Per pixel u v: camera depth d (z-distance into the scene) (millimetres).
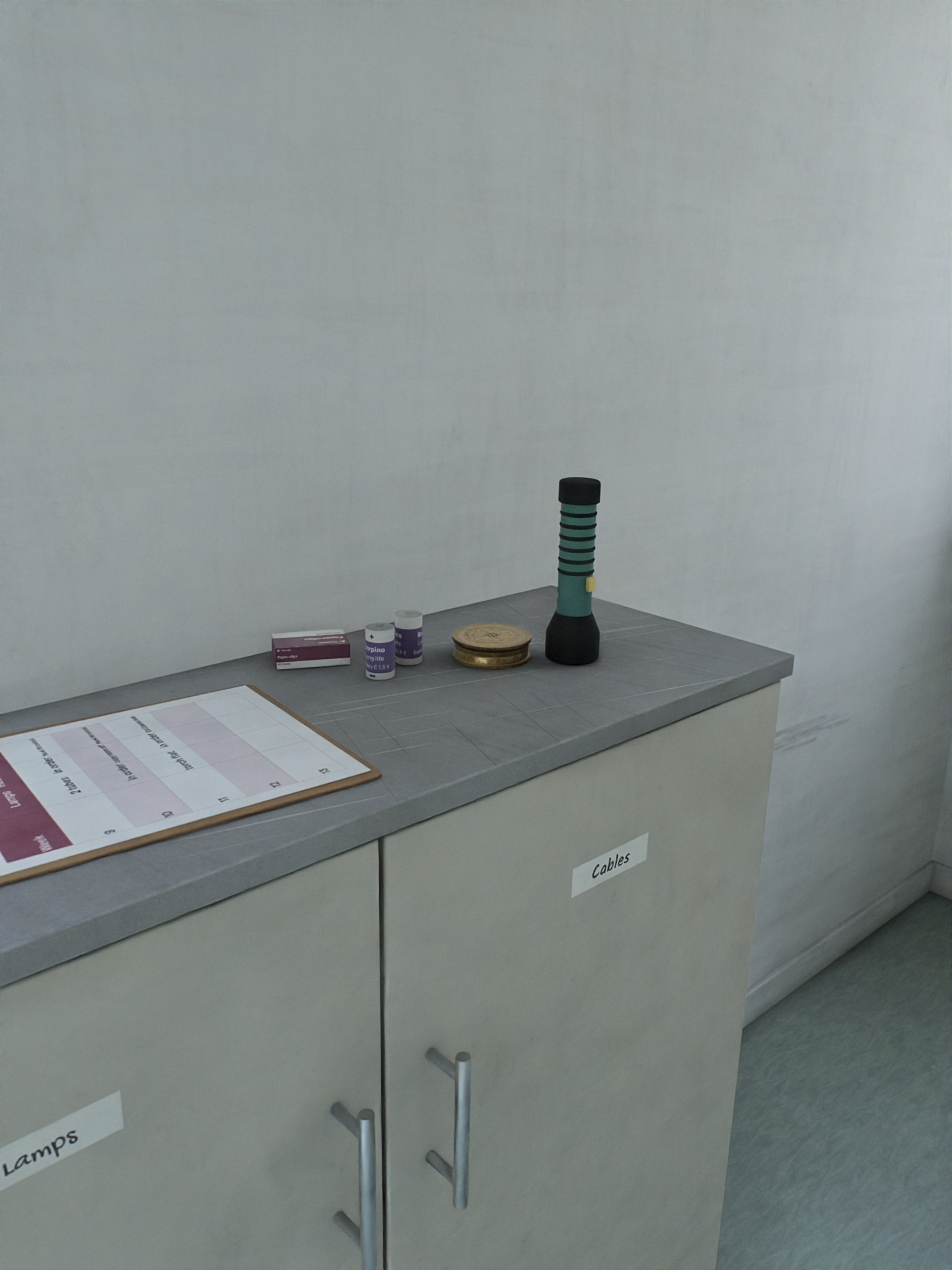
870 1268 1447
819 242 1510
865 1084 1784
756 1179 1588
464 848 812
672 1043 1101
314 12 922
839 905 2093
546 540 1278
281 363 981
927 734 2182
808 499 1655
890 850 2197
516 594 1256
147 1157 679
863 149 1529
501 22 1055
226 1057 703
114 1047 642
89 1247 665
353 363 1034
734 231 1377
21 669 886
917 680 2087
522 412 1201
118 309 869
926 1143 1662
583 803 900
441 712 904
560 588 1018
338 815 725
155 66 843
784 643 1710
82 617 911
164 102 854
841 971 2080
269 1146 749
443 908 812
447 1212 909
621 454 1332
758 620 1641
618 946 989
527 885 875
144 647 957
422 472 1124
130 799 734
